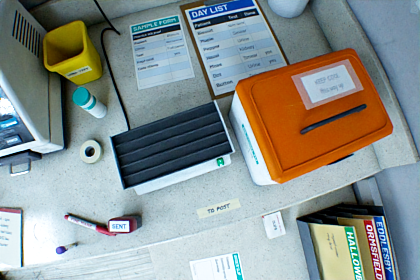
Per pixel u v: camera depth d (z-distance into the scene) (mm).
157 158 466
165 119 480
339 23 554
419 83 387
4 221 506
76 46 565
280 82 403
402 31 392
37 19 548
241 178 541
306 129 358
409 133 436
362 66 410
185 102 586
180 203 529
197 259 657
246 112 400
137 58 616
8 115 396
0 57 349
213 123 476
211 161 508
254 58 610
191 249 664
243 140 489
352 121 385
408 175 466
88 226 503
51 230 510
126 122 574
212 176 543
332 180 537
